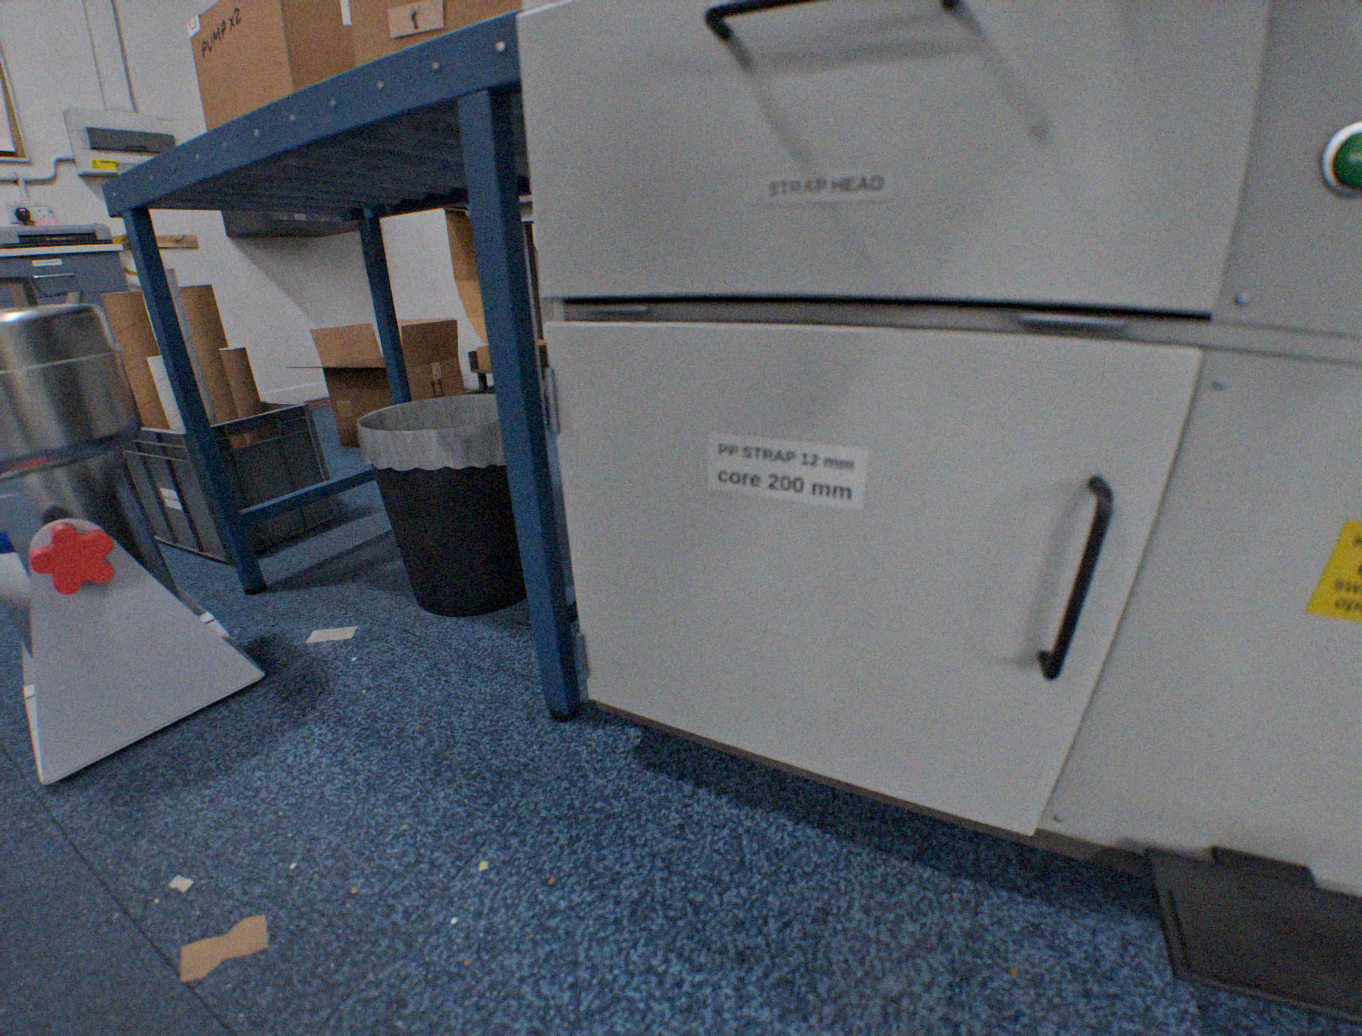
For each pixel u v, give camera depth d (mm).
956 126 297
